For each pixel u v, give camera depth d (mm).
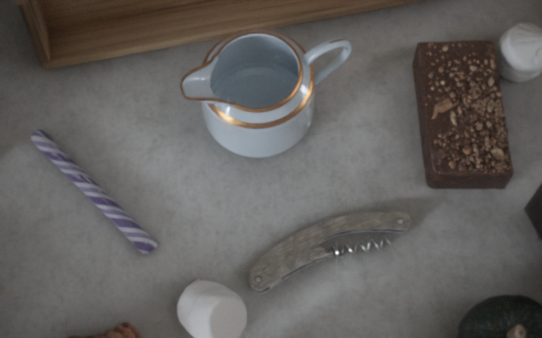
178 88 758
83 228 711
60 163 720
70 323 682
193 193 722
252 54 742
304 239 697
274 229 710
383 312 684
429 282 693
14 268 699
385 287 692
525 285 692
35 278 695
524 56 724
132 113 749
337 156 734
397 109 750
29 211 717
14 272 697
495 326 631
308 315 684
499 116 710
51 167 731
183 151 735
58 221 713
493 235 707
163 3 773
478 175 697
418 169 729
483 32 777
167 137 740
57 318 683
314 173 728
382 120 746
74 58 748
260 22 760
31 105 753
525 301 642
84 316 684
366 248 703
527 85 758
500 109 713
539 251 702
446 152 701
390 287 692
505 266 698
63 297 690
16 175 728
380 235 707
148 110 750
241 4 774
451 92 720
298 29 779
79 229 710
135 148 737
